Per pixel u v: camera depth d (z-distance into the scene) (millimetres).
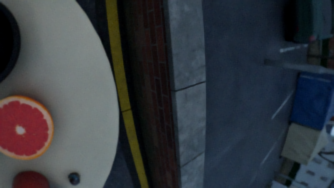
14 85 193
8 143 168
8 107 164
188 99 971
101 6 1086
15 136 175
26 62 200
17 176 200
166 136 1185
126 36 1299
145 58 1127
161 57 962
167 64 931
